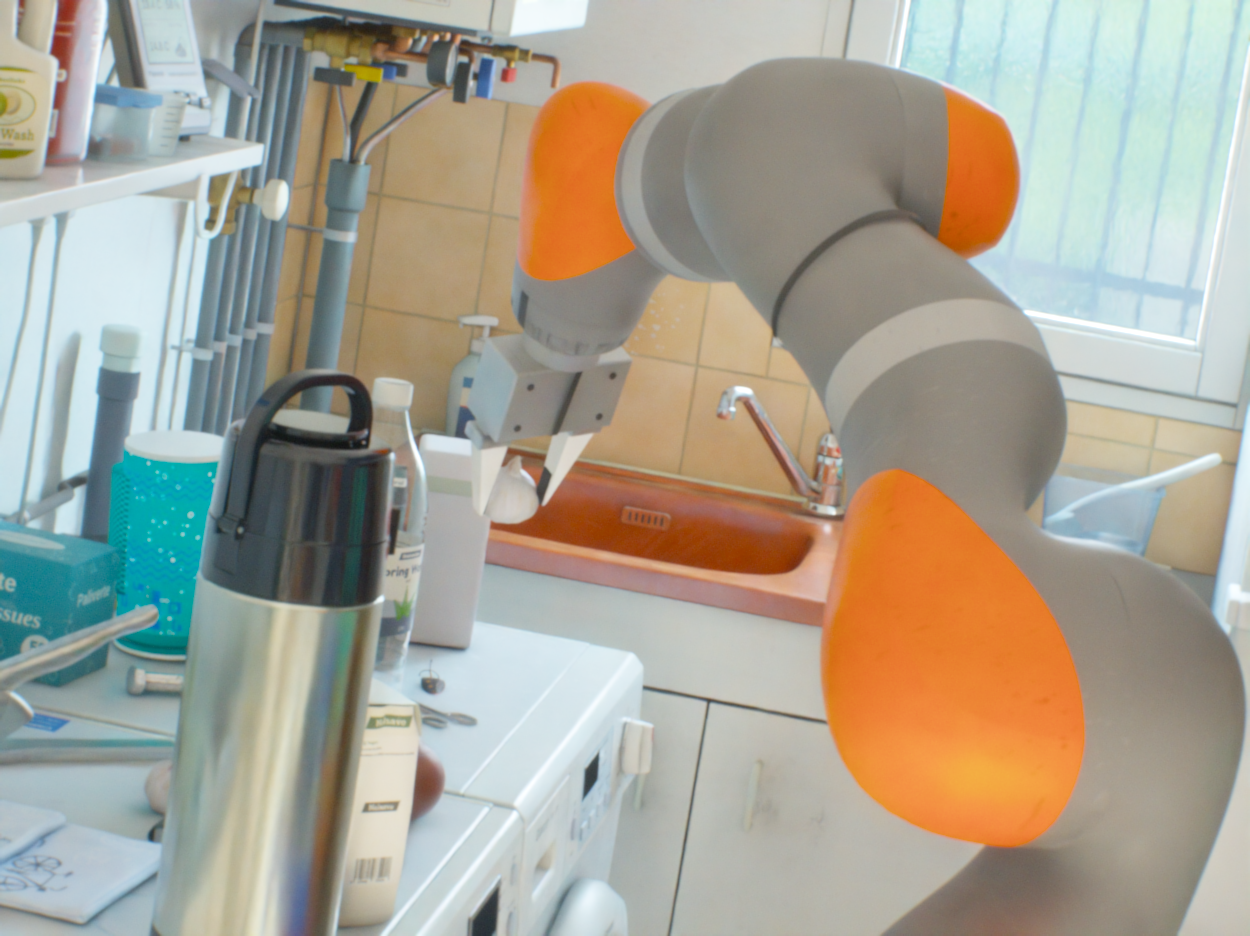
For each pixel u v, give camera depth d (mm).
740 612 3784
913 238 1959
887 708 1739
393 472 2167
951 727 1724
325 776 2165
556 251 2423
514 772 2816
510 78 4072
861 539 1816
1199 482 4246
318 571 2127
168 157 2752
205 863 2164
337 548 2129
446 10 3697
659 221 2224
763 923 3835
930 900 1869
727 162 2008
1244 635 3573
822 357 1958
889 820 3791
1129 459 4258
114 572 2913
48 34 2459
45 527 3532
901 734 1735
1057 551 1781
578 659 3242
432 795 2610
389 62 4042
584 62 4306
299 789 2155
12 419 3358
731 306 4315
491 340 2522
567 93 2410
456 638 3197
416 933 2369
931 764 1733
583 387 2544
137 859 2385
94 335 3579
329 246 4130
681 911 3850
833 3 4230
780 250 1977
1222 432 4231
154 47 2818
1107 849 1790
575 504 4302
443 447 3183
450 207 4360
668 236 2226
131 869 2361
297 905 2175
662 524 4285
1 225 2319
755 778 3777
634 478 4333
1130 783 1758
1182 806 1783
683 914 3850
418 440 4332
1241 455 4125
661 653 3807
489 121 4331
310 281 4405
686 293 4322
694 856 3837
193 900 2172
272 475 2119
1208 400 4236
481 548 3182
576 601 3815
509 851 2658
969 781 1734
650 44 4288
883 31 4214
